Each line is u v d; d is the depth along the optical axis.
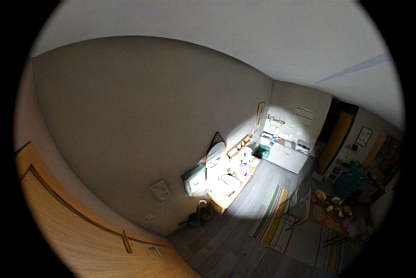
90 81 0.220
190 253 0.894
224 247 1.001
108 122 0.345
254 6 0.143
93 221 0.171
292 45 0.306
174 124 0.660
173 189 0.854
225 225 1.378
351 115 1.056
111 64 0.265
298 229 0.961
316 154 2.669
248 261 0.722
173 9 0.167
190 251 0.926
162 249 0.612
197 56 0.586
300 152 2.043
